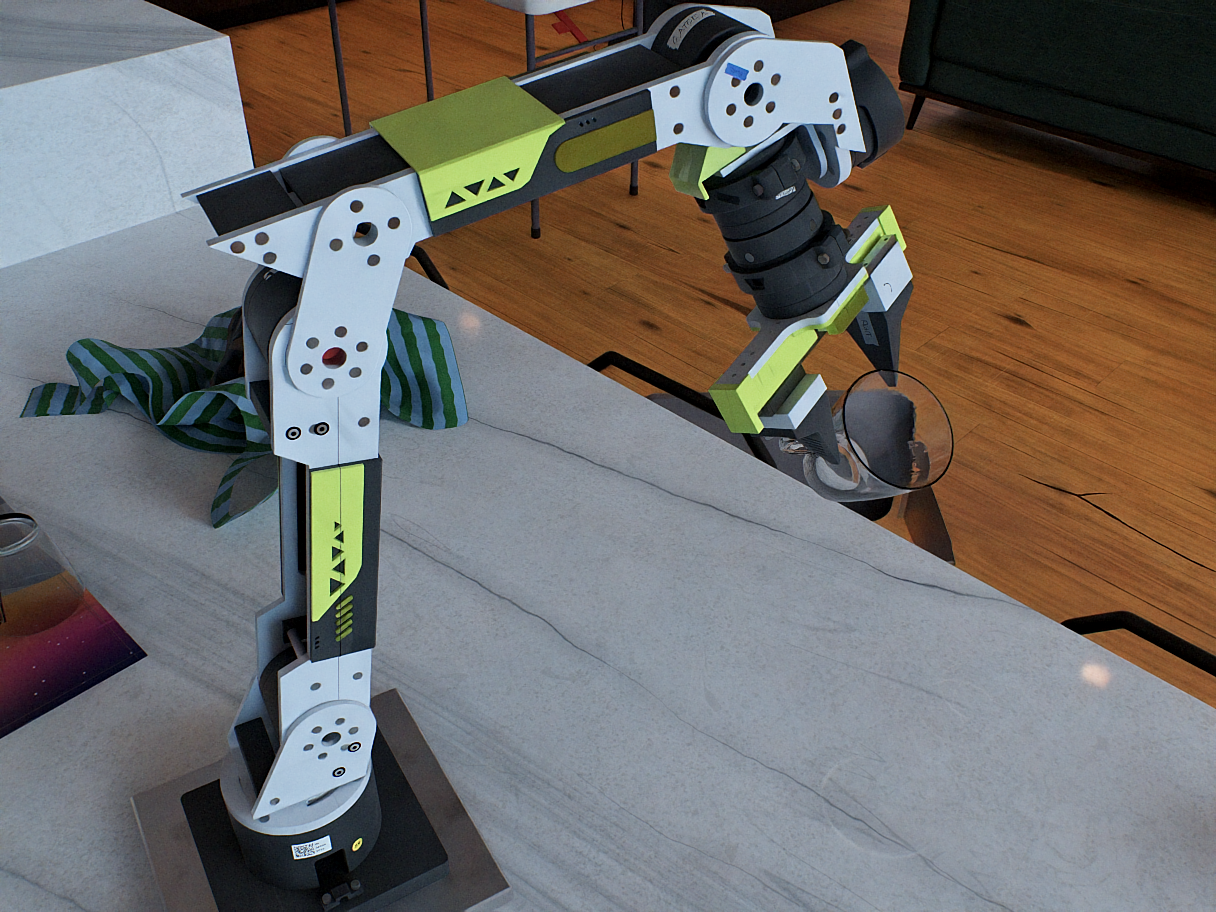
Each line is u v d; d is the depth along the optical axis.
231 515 1.069
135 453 1.144
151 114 1.511
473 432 1.182
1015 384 2.836
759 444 1.281
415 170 0.503
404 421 1.196
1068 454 2.602
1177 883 0.772
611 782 0.832
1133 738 0.872
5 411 1.200
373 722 0.684
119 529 1.050
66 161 1.457
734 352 2.939
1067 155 4.049
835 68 0.580
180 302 1.392
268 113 4.266
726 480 1.123
